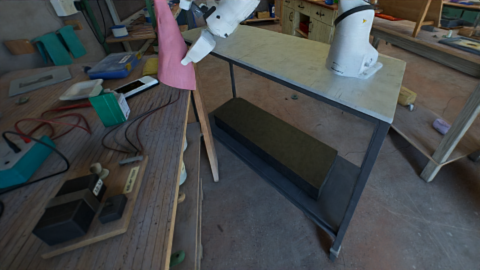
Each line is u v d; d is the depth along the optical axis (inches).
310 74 25.82
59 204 10.34
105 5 57.93
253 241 37.09
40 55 34.34
